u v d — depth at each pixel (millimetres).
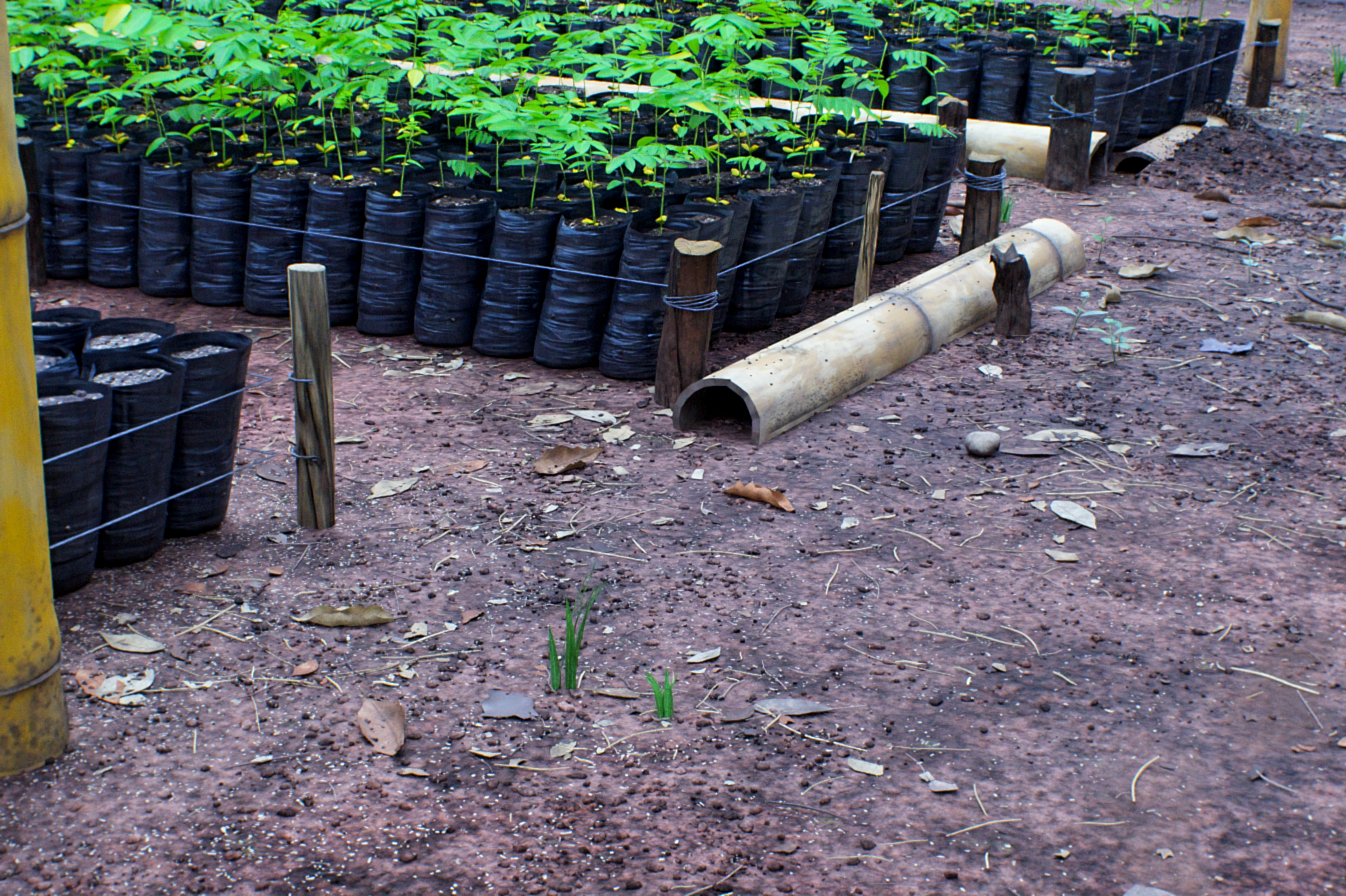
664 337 2428
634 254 2485
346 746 1603
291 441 2290
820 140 3096
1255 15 4990
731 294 2714
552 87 3478
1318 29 6035
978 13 4710
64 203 2912
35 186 2880
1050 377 2594
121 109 3030
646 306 2503
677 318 2408
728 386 2331
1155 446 2344
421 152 2922
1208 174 3774
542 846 1465
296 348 1997
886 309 2642
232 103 3335
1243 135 4029
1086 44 3999
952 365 2636
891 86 4090
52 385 1860
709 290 2401
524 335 2612
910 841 1482
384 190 2711
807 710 1676
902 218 3120
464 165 2716
